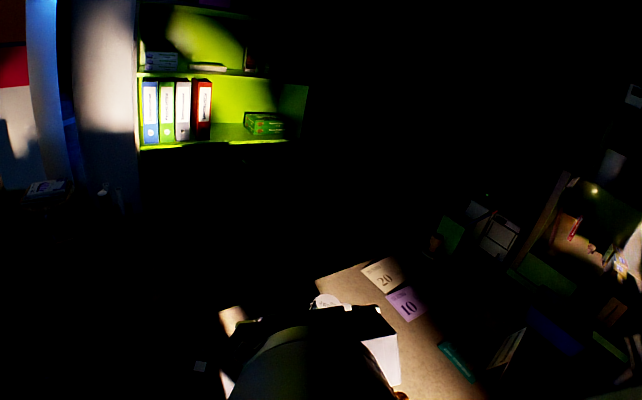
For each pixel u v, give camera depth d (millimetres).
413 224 2712
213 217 1926
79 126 1448
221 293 1472
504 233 652
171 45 1290
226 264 1685
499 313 498
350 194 2498
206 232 1701
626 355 382
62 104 3675
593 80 10298
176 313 1260
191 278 1499
